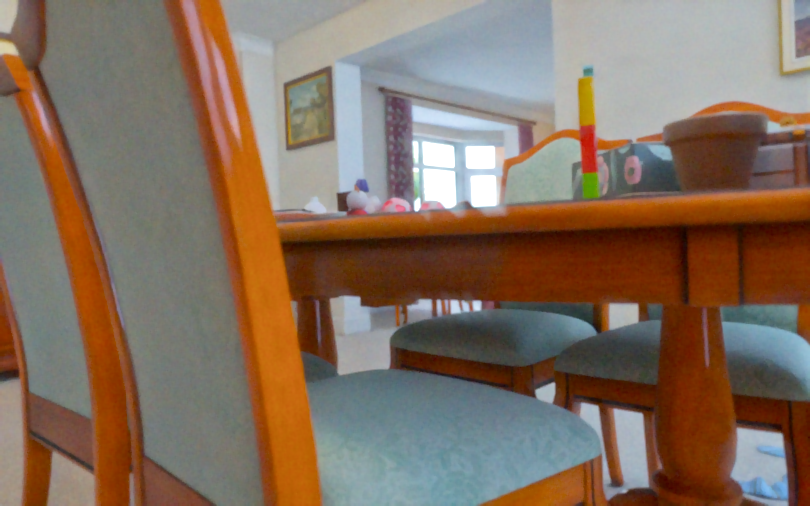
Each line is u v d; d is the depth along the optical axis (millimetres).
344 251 798
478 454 649
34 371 1091
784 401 984
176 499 666
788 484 978
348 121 4645
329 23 4591
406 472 595
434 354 1494
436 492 597
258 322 468
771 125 1422
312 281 845
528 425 716
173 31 427
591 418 2283
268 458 485
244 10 4362
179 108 472
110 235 694
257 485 524
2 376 3491
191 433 624
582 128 799
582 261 612
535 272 637
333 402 747
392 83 6253
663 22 2819
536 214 538
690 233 560
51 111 708
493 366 1358
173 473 678
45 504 1139
